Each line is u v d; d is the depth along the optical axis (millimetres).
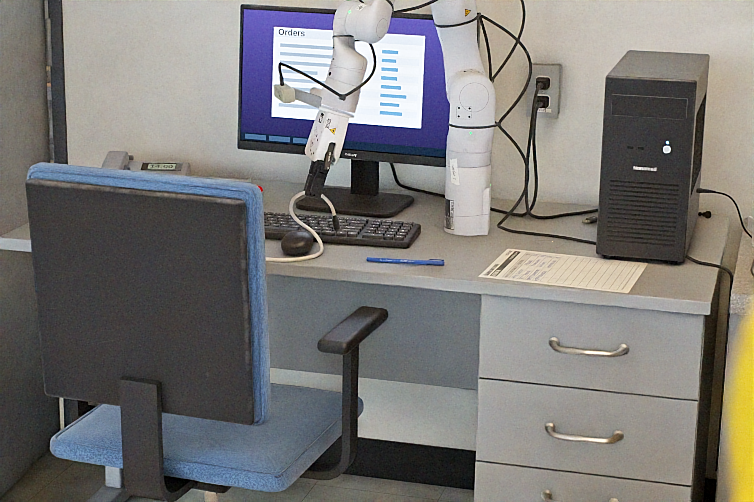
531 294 2845
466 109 3109
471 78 3096
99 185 2562
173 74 3681
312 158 2986
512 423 2939
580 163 3477
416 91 3290
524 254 3047
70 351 2684
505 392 2927
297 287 3523
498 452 2962
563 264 2982
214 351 2585
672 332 2813
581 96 3438
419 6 3044
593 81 3423
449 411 3711
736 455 227
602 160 2967
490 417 2948
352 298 3494
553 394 2903
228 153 3695
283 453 2757
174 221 2528
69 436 2830
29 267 3720
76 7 3704
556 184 3503
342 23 2969
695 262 2999
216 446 2767
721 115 3368
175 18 3645
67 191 2578
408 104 3301
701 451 3167
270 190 3549
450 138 3141
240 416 2611
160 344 2617
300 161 3652
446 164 3180
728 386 2893
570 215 3358
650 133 2929
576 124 3457
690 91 2890
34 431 3816
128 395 2648
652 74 2943
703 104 3153
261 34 3383
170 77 3685
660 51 3368
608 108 2938
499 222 3208
